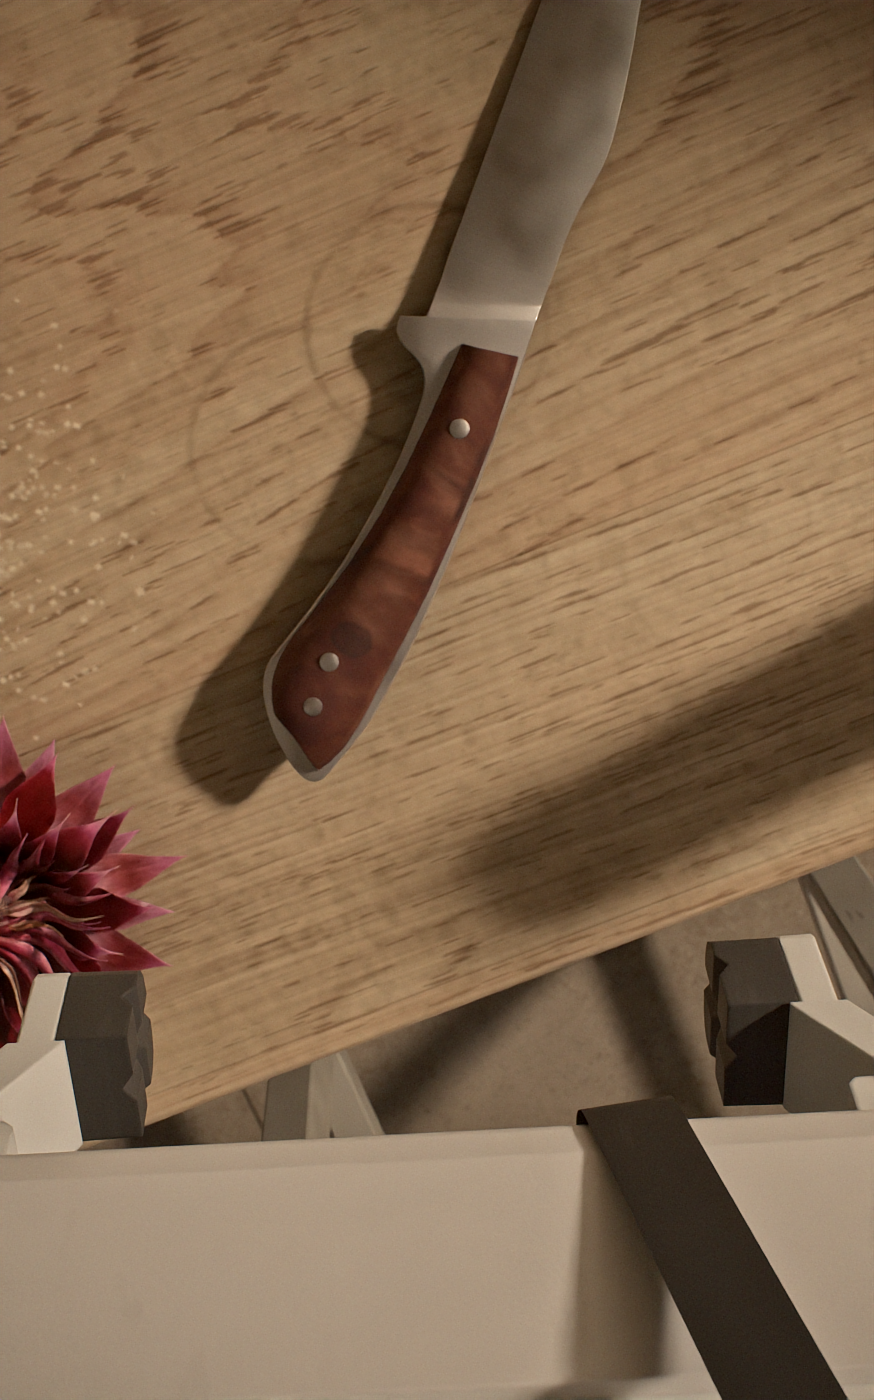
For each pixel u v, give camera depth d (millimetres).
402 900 455
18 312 409
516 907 456
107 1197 202
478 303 404
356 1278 190
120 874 435
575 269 410
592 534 429
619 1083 1424
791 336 416
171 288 409
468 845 451
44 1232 198
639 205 407
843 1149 204
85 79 395
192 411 417
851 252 411
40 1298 190
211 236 406
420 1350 182
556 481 425
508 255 402
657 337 416
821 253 411
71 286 408
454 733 442
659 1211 192
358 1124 1195
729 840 453
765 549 431
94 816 430
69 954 436
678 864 454
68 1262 194
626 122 401
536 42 393
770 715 443
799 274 412
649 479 425
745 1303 177
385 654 416
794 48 398
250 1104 1420
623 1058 1417
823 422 423
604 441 422
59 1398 179
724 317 415
